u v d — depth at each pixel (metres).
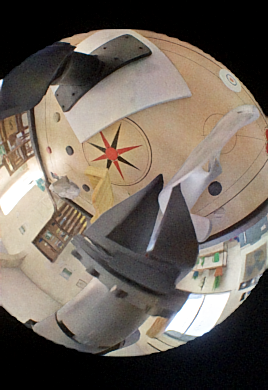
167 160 0.159
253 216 0.080
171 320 0.555
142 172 0.201
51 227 2.453
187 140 0.119
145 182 0.215
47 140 0.270
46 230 2.344
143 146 0.163
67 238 2.262
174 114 0.103
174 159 0.151
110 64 0.057
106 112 0.130
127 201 0.073
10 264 0.942
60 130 0.216
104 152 0.210
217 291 0.451
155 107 0.108
